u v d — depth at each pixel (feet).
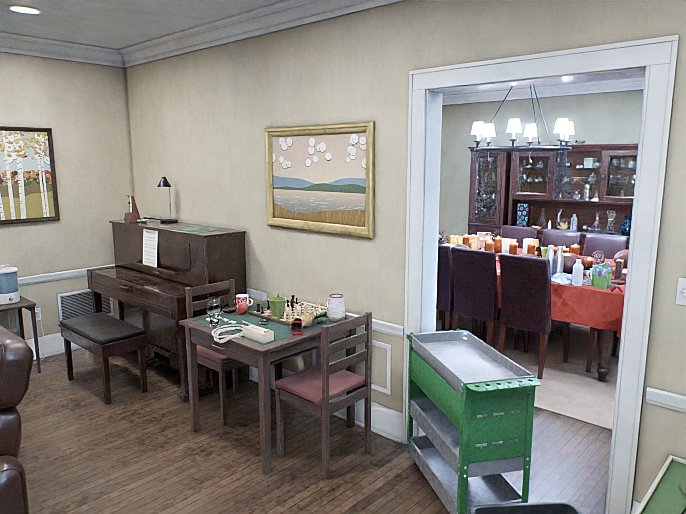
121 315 16.615
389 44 10.189
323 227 11.871
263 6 11.820
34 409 12.701
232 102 13.569
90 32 14.195
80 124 16.132
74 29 13.869
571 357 15.964
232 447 11.008
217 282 13.297
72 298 16.545
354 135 11.023
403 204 10.447
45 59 15.239
